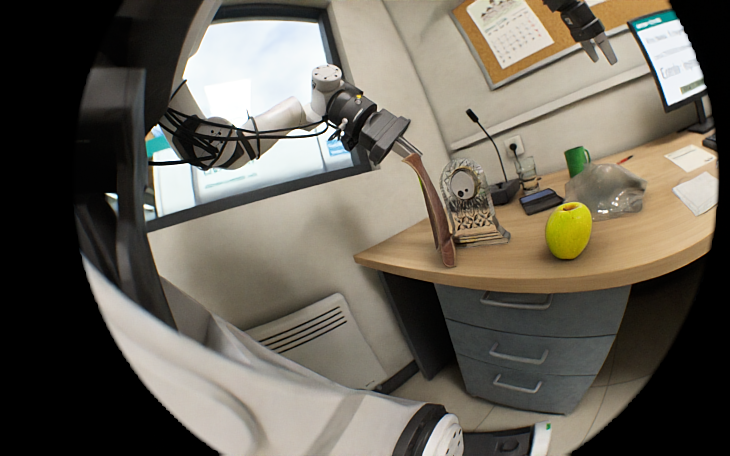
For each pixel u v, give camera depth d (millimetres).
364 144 399
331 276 612
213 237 410
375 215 776
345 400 63
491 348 309
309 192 640
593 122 528
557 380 178
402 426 95
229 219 456
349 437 55
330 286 599
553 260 212
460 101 1015
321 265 602
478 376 373
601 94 464
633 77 299
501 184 627
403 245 579
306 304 532
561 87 603
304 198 625
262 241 507
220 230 430
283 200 579
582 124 572
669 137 188
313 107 418
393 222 819
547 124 701
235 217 470
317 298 560
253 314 416
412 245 552
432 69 1092
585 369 131
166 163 134
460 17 838
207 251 385
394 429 86
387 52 1062
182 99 178
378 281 711
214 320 90
